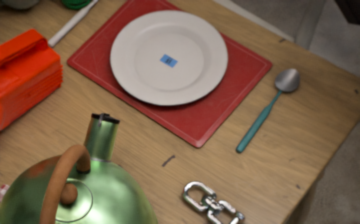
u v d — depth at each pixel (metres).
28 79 1.255
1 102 1.239
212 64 1.335
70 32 1.404
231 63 1.353
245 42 1.380
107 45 1.380
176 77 1.338
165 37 1.378
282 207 1.229
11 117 1.290
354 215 2.043
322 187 2.084
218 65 1.332
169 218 1.227
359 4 1.142
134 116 1.317
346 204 2.058
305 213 1.689
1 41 1.400
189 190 1.249
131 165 1.274
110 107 1.327
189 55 1.358
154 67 1.349
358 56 2.276
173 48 1.366
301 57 1.361
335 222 2.036
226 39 1.377
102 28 1.398
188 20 1.379
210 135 1.288
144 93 1.311
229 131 1.297
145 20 1.382
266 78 1.343
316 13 1.647
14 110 1.283
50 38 1.400
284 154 1.273
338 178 2.095
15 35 1.405
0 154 1.292
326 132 1.289
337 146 1.277
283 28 2.333
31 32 1.258
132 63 1.352
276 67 1.353
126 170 1.270
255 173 1.259
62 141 1.299
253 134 1.282
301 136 1.288
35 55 1.278
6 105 1.256
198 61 1.352
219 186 1.250
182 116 1.307
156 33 1.380
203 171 1.264
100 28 1.399
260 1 2.383
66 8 1.430
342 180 2.092
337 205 2.058
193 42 1.371
